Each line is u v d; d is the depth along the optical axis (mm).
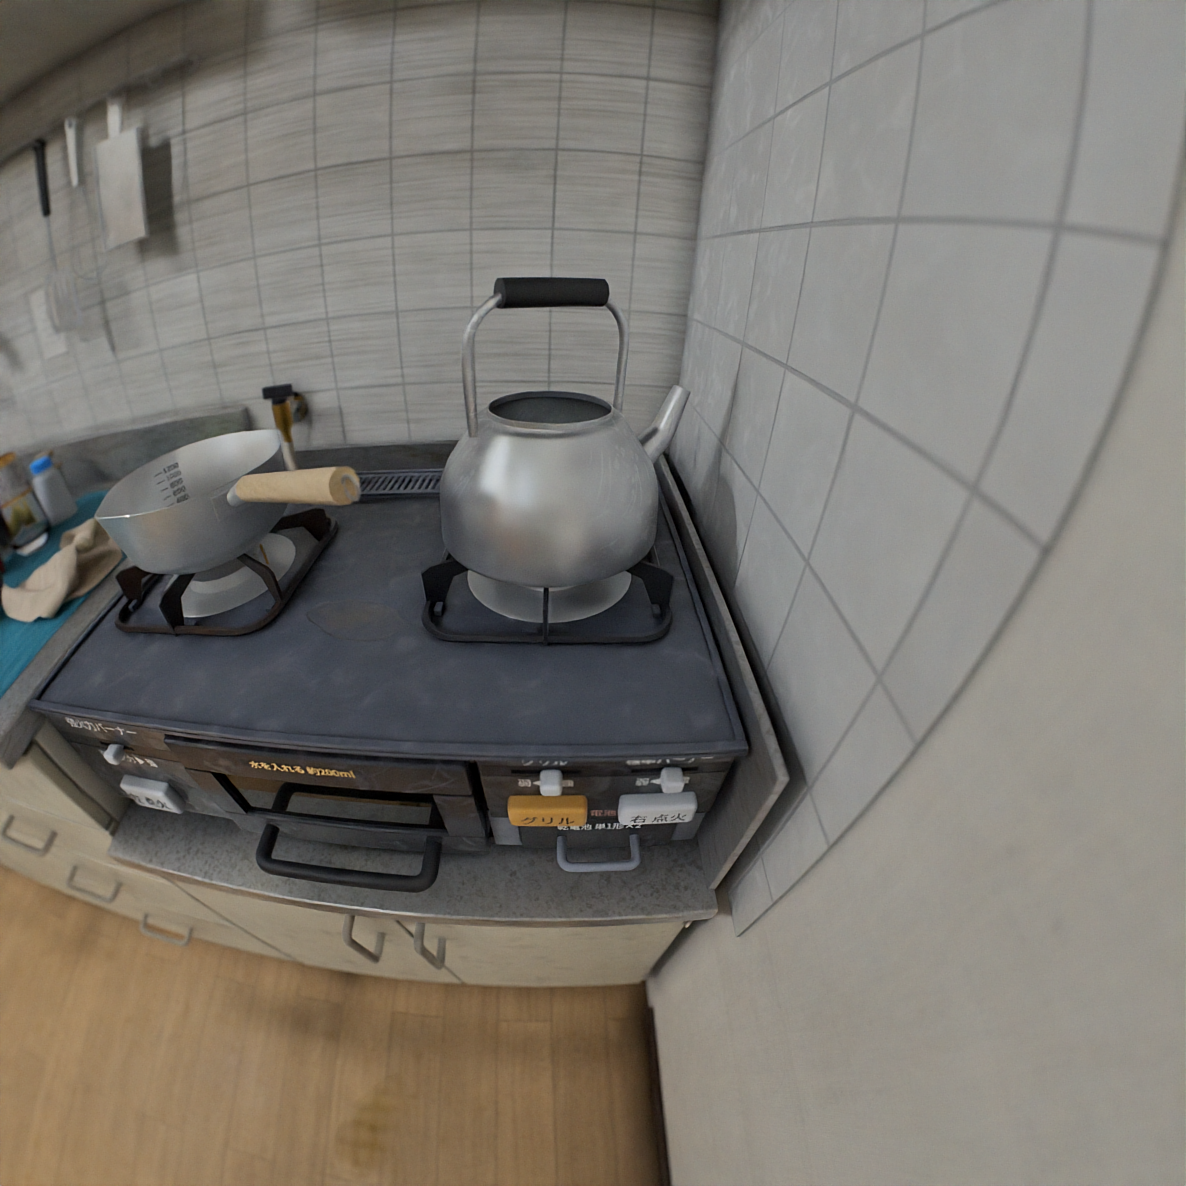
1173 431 78
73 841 390
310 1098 571
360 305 559
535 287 301
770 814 353
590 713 343
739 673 363
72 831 366
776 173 295
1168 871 73
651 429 447
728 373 456
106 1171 286
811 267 271
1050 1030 93
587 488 344
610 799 363
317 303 546
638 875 423
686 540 530
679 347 635
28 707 268
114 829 364
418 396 653
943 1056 136
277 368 595
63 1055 427
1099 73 52
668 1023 638
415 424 680
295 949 617
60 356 487
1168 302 69
